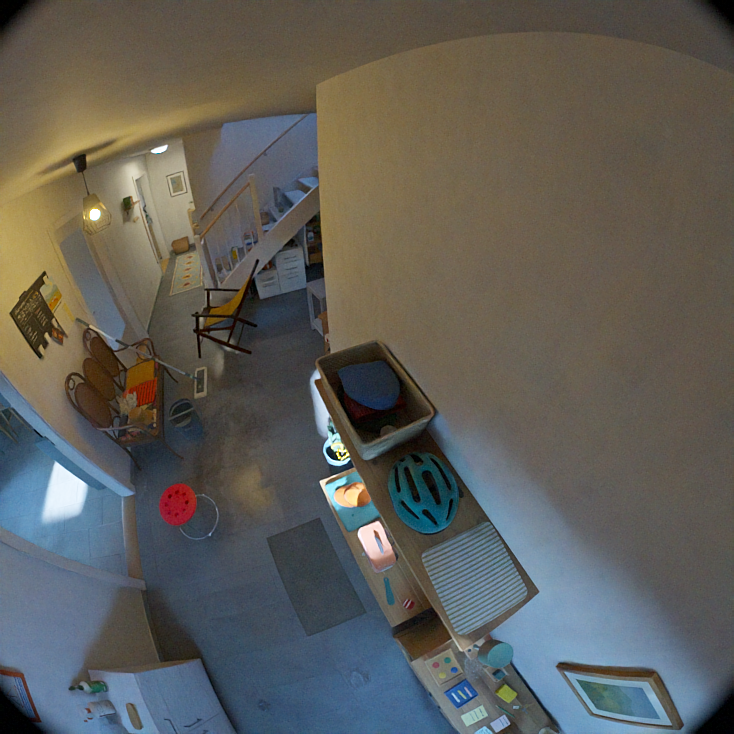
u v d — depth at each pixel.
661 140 0.143
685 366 0.209
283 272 3.822
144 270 3.647
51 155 0.457
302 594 1.524
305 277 4.041
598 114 0.195
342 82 0.664
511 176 0.364
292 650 1.223
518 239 0.404
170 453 2.210
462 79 0.339
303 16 0.218
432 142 0.481
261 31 0.250
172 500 1.609
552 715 0.416
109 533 1.549
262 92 0.847
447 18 0.213
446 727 0.773
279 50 0.364
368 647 1.275
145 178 3.936
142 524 1.693
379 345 1.033
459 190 0.477
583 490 0.396
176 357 3.096
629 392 0.294
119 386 2.073
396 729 0.793
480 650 0.648
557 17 0.122
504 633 0.744
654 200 0.188
